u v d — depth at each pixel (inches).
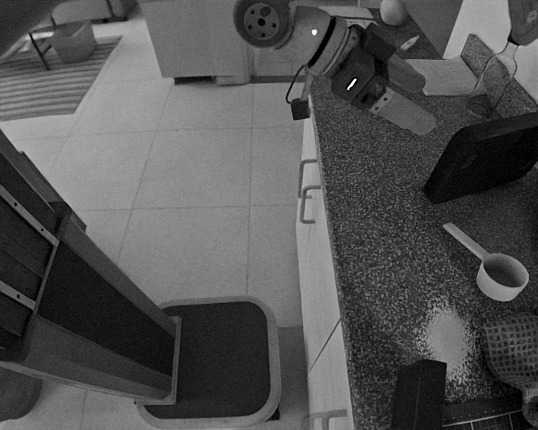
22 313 13.86
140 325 27.72
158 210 61.68
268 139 73.92
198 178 66.65
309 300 34.91
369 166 20.47
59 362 16.22
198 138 74.15
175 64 82.66
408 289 15.48
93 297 20.40
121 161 69.78
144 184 65.69
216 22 73.20
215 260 55.24
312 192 29.48
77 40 91.21
